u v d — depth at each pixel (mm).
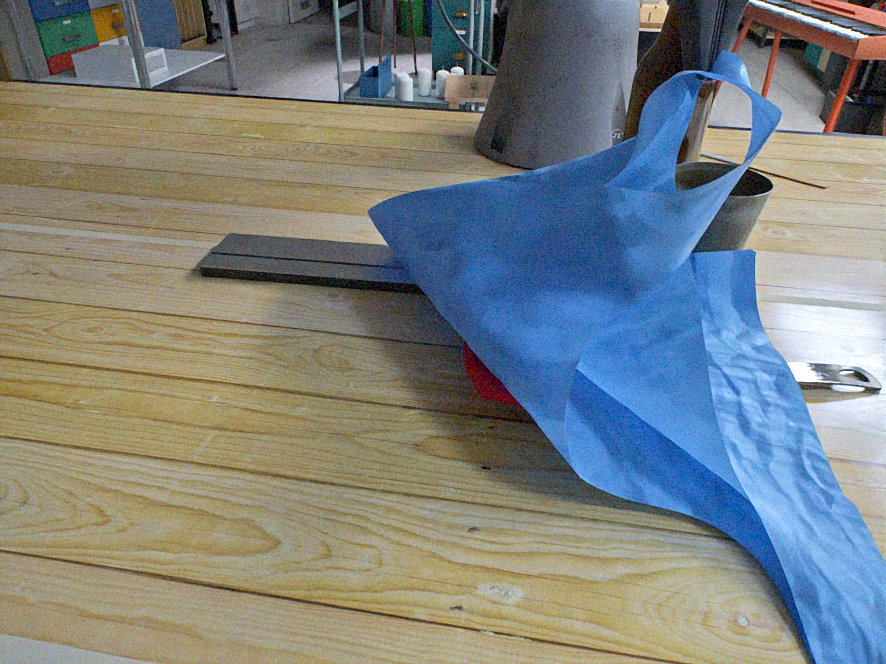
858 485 397
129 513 367
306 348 505
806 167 883
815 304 577
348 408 446
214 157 868
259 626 312
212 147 902
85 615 315
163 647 302
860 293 596
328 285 584
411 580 335
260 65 5106
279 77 4783
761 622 319
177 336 515
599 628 315
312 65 5148
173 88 4442
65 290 570
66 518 363
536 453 414
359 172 832
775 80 5035
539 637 310
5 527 357
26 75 3558
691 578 339
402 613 319
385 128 994
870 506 383
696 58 390
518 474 398
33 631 308
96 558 342
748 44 6334
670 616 321
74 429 423
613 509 377
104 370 476
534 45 805
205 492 381
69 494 378
